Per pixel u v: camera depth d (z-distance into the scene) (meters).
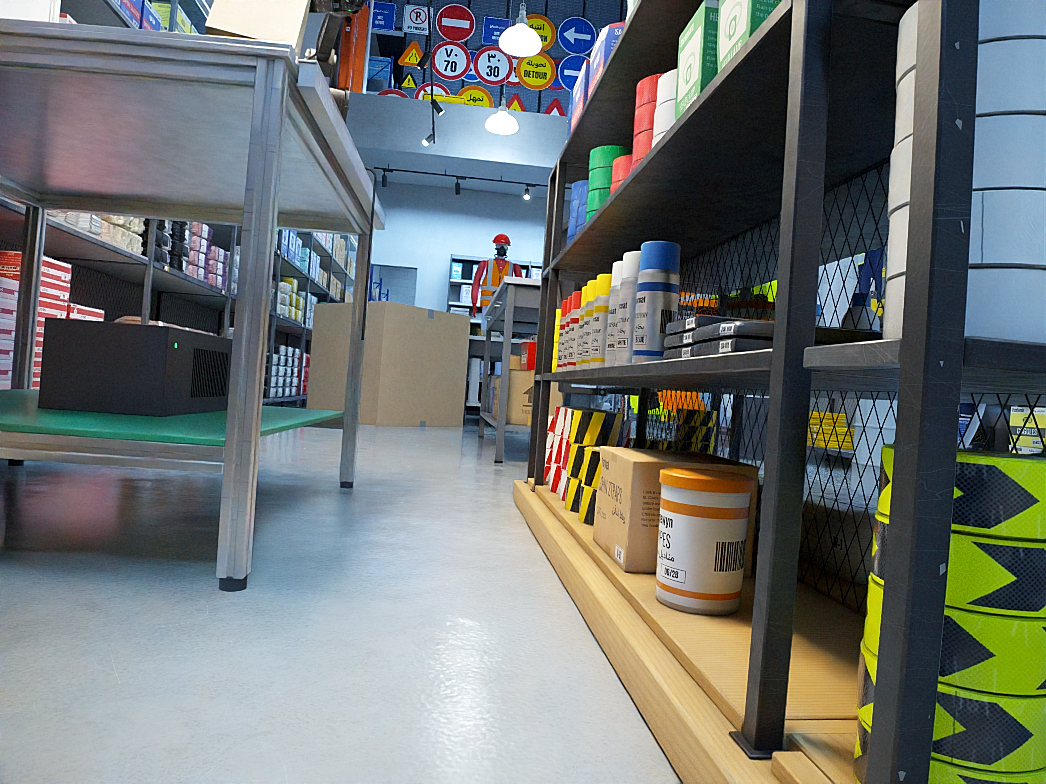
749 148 0.908
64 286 2.470
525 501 1.807
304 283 7.163
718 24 0.827
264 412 1.784
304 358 6.972
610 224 1.373
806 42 0.549
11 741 0.580
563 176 1.919
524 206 10.790
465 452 3.530
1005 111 0.417
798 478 0.547
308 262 6.737
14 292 2.175
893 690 0.387
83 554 1.168
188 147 1.510
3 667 0.718
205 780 0.553
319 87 1.127
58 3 2.069
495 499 2.110
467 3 10.639
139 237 3.070
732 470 1.041
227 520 1.040
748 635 0.777
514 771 0.607
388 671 0.800
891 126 0.798
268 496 1.867
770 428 0.563
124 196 1.998
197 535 1.372
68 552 1.172
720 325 0.710
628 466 1.042
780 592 0.546
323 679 0.764
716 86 0.741
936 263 0.383
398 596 1.085
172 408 1.415
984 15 0.423
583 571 1.083
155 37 1.022
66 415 1.233
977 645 0.410
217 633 0.871
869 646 0.472
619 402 9.497
